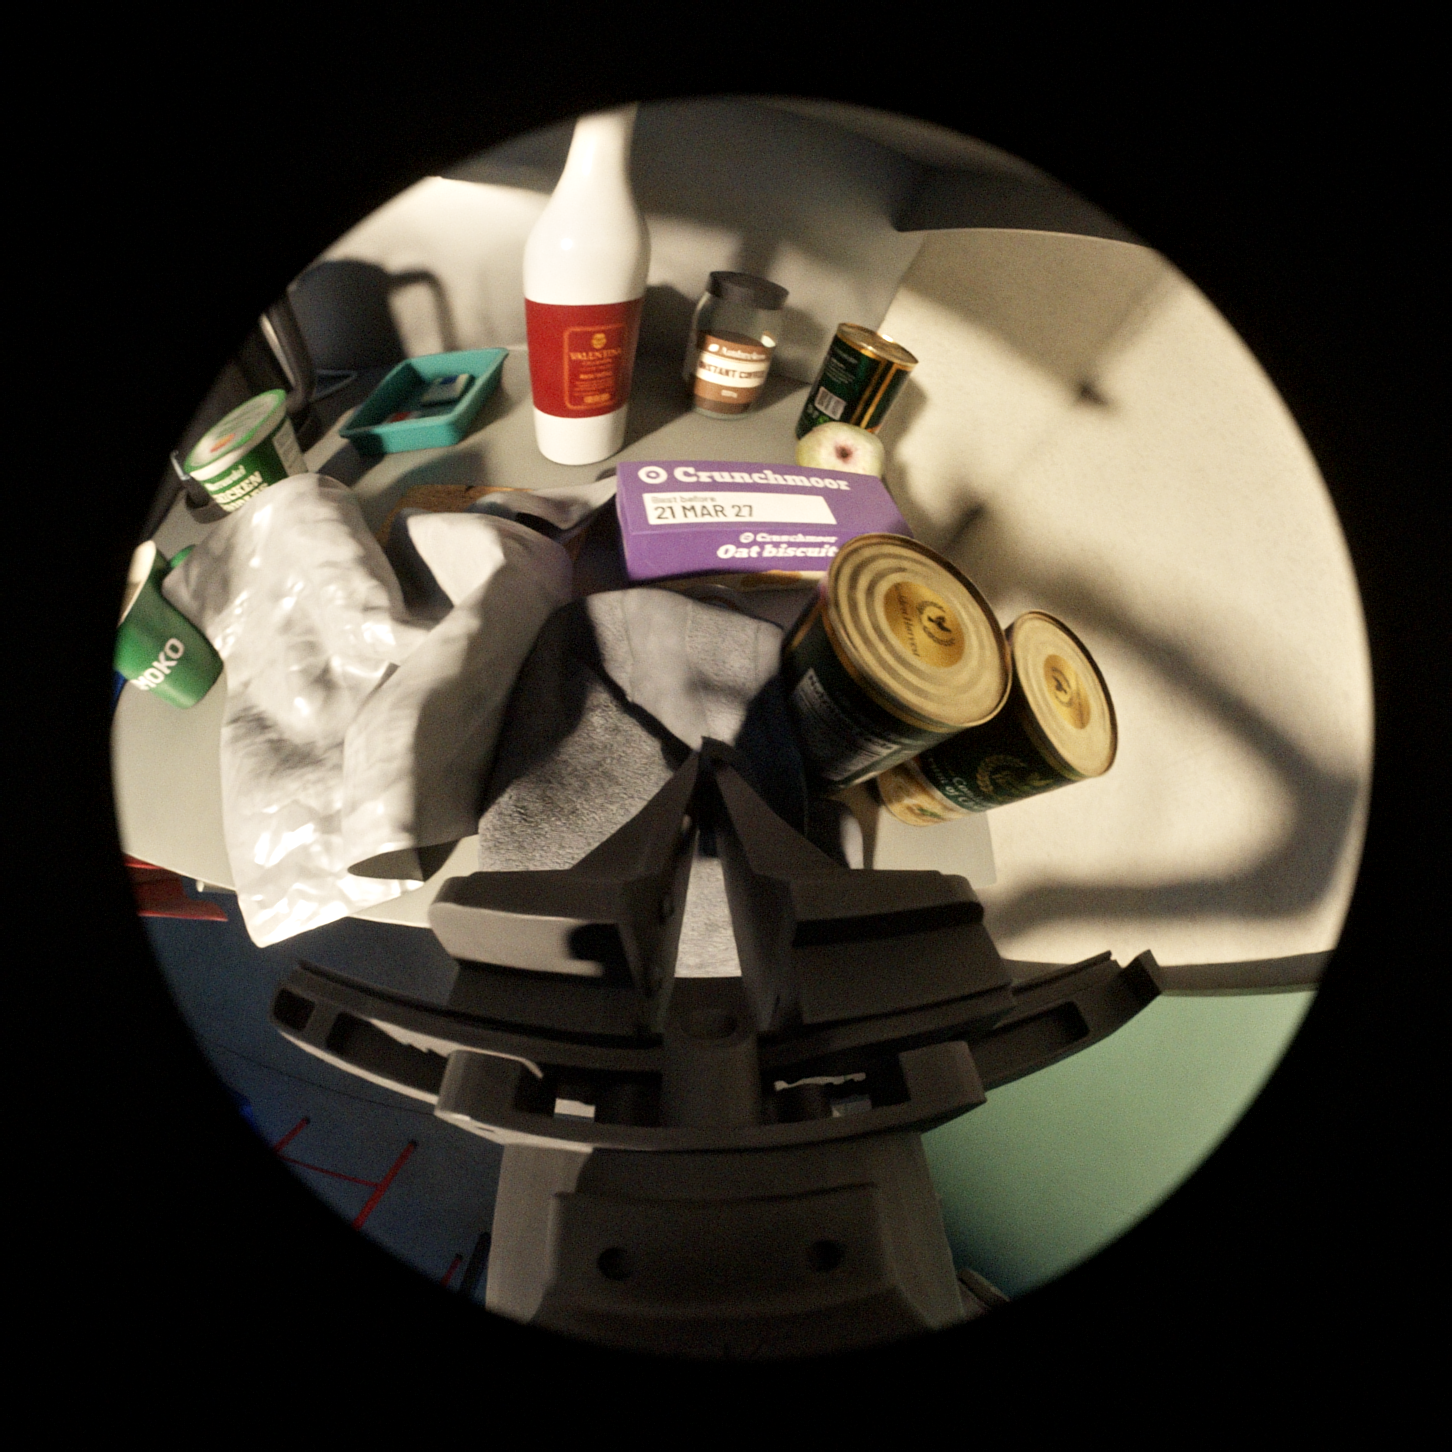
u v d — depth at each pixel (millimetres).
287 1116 430
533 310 163
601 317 175
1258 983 179
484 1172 599
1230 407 185
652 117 116
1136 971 52
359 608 155
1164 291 183
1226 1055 166
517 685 176
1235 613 253
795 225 241
